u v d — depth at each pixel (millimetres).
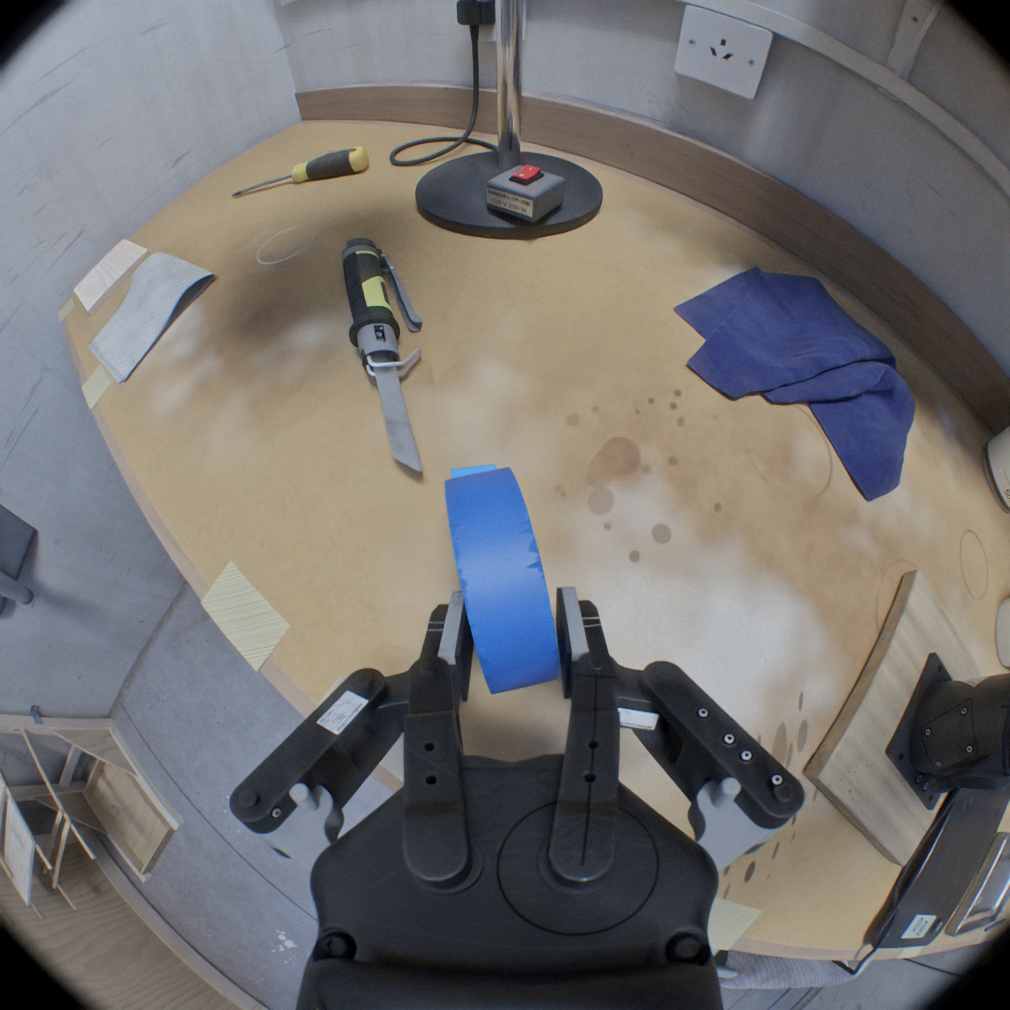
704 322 280
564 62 303
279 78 435
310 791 73
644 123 317
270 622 201
